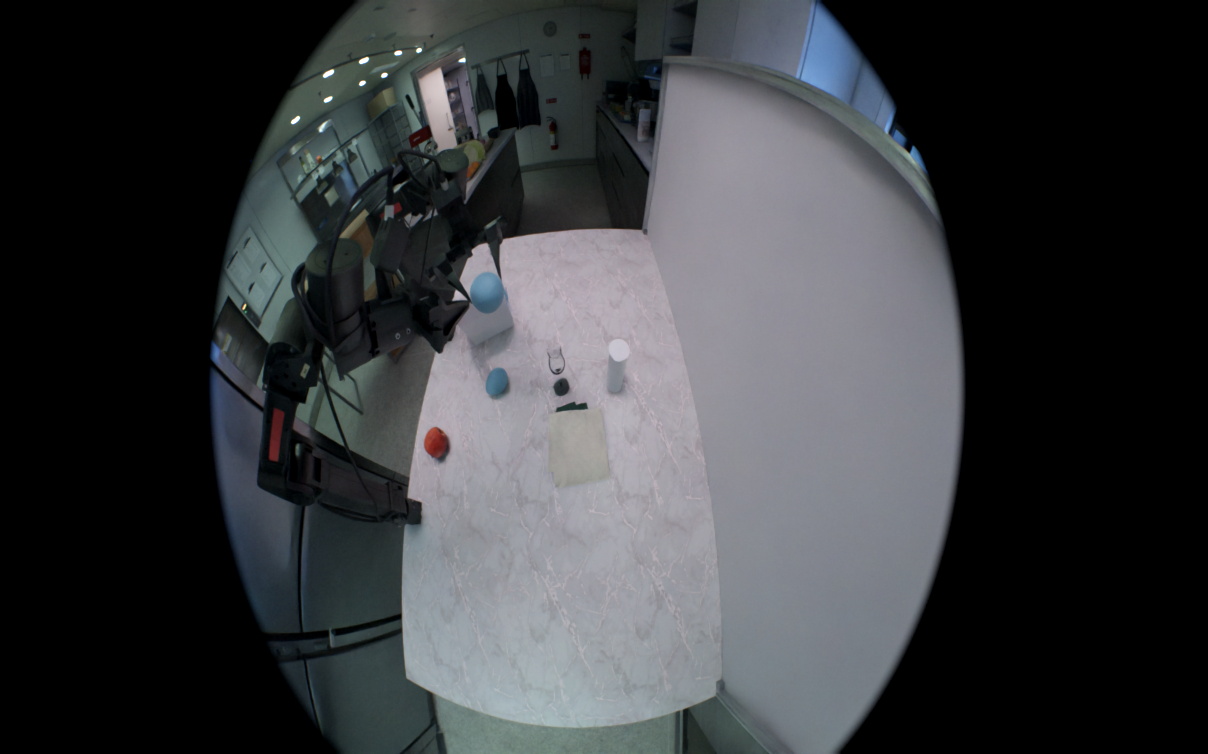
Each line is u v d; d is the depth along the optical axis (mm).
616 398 615
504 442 567
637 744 578
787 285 240
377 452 1240
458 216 292
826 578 140
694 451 550
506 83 1928
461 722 580
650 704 301
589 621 398
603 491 518
